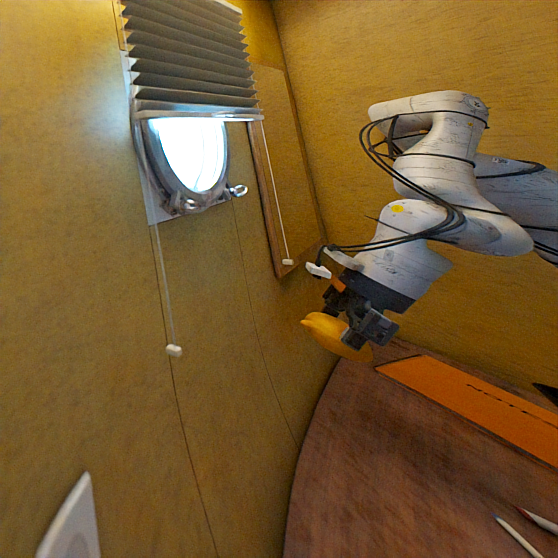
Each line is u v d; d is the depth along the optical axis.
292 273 1.039
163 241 0.671
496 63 1.090
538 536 0.816
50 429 0.451
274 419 0.791
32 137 0.518
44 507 0.433
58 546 0.428
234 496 0.650
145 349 0.587
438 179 0.821
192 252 0.726
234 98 0.791
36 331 0.464
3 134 0.487
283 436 0.793
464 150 0.851
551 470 0.930
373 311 0.790
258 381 0.792
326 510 0.736
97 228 0.568
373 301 0.809
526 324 1.112
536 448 0.950
